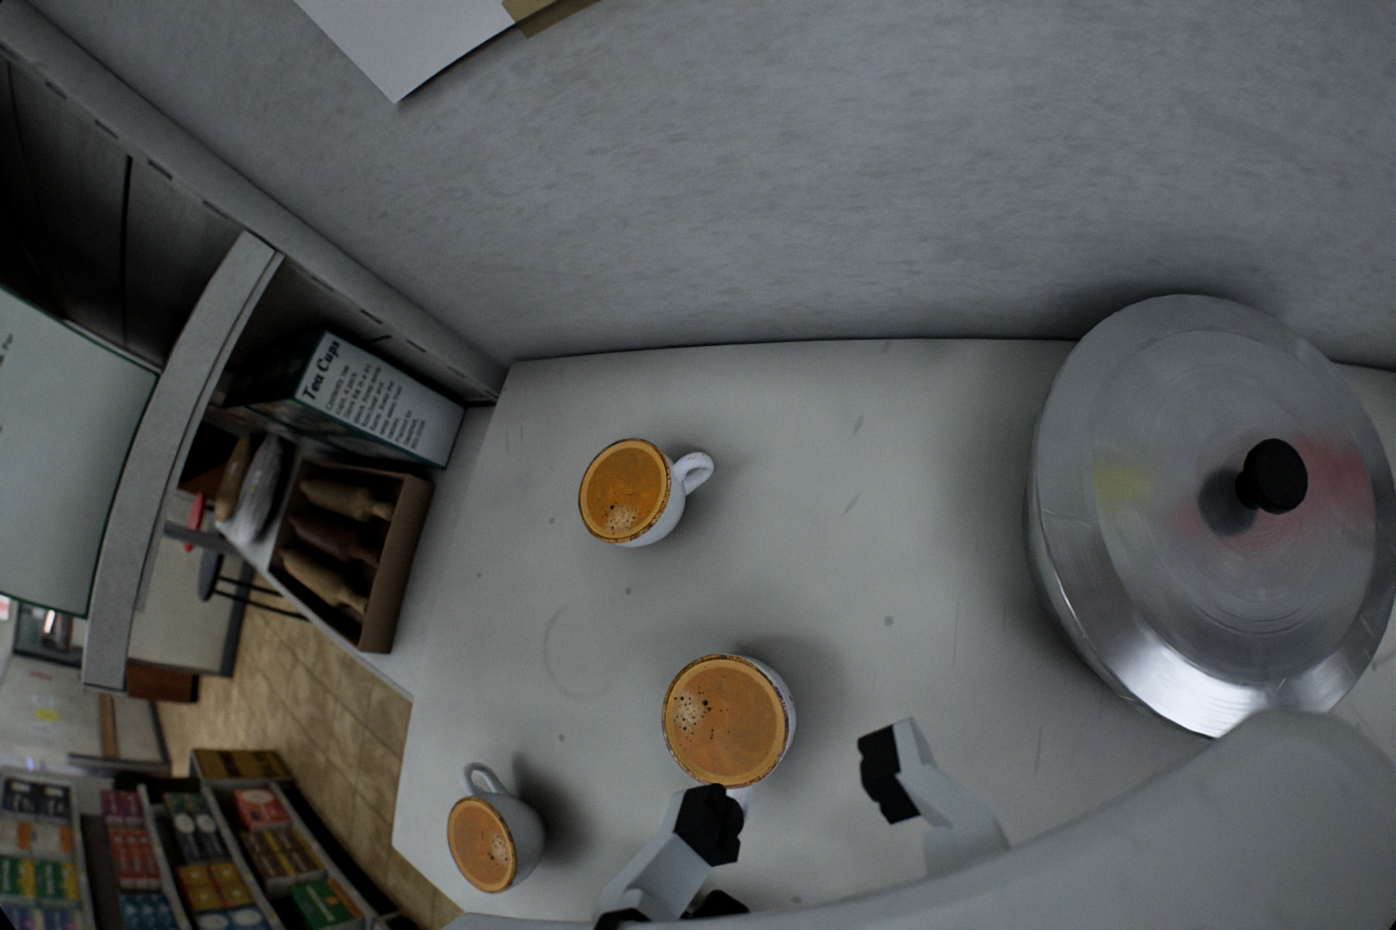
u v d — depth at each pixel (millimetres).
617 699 270
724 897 144
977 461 237
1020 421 234
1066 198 155
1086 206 154
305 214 251
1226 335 140
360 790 1396
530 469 372
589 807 249
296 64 139
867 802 196
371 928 985
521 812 237
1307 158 76
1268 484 103
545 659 301
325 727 1607
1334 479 98
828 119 158
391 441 422
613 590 300
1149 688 119
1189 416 141
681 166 196
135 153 141
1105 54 94
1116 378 161
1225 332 141
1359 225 78
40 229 199
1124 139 119
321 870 1122
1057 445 166
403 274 318
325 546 475
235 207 210
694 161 192
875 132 158
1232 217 120
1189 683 112
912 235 205
